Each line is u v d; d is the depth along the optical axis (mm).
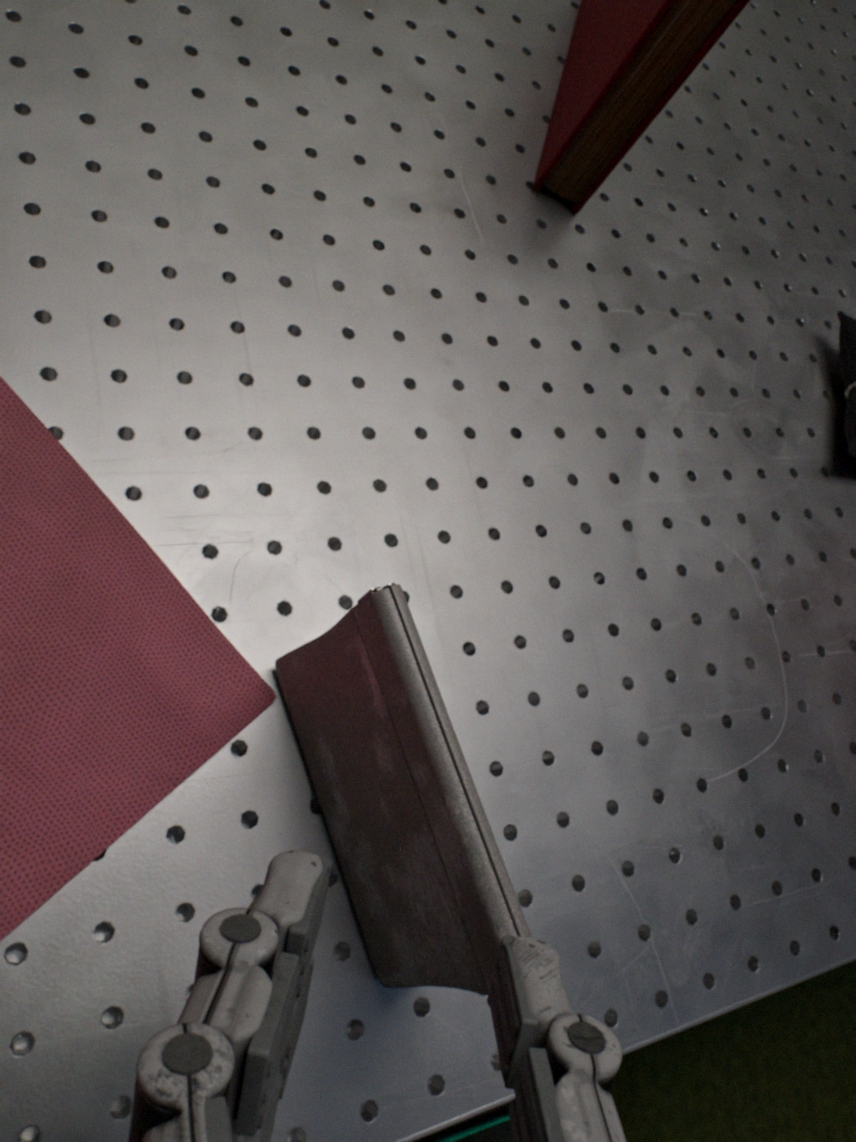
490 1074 308
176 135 389
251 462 350
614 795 367
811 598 456
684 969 353
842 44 679
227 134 401
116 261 355
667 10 376
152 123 385
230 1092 144
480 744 350
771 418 492
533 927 333
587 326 456
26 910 266
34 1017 259
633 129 431
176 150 386
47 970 265
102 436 328
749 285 525
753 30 630
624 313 471
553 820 352
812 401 513
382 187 429
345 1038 293
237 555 334
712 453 463
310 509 354
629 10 425
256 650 325
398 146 443
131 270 357
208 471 341
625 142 439
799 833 401
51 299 338
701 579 429
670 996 347
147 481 329
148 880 284
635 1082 1171
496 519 390
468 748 347
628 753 377
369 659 260
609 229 489
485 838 233
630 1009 338
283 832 307
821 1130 1262
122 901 279
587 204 489
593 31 482
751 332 511
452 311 421
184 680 307
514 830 346
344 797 293
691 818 379
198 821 296
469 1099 302
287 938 171
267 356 370
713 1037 1241
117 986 271
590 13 508
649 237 505
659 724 389
